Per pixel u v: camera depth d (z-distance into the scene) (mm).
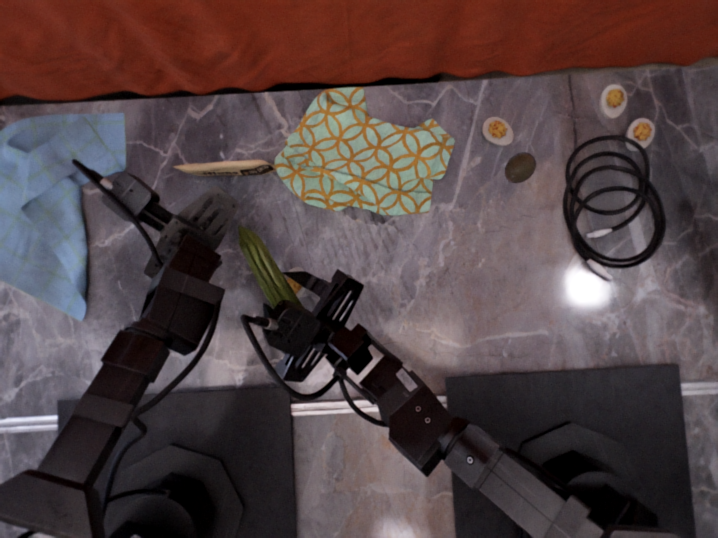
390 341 758
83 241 764
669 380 726
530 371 754
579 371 728
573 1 593
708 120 778
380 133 756
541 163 775
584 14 629
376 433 749
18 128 783
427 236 769
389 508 742
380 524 741
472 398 726
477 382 727
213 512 698
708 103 780
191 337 453
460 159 776
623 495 623
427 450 424
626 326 758
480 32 655
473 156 777
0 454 751
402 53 705
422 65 740
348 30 633
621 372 727
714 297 760
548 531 367
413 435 435
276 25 619
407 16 612
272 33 638
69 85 740
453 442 421
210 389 755
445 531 739
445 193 773
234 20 594
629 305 760
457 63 747
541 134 778
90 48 645
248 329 410
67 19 577
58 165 770
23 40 622
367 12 596
